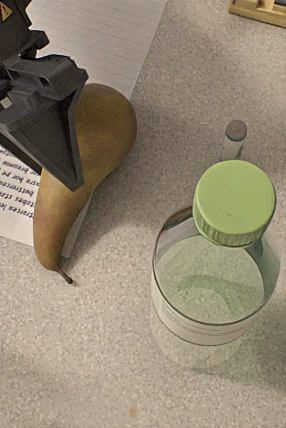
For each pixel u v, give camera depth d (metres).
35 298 0.533
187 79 0.595
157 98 0.589
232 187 0.319
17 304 0.532
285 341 0.522
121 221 0.553
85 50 0.604
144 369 0.516
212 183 0.319
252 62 0.600
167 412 0.506
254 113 0.584
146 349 0.521
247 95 0.590
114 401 0.508
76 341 0.523
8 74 0.490
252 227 0.313
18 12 0.475
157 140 0.576
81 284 0.537
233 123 0.527
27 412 0.506
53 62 0.456
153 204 0.558
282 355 0.519
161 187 0.563
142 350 0.520
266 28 0.611
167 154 0.572
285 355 0.519
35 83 0.447
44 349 0.521
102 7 0.618
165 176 0.566
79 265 0.542
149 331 0.525
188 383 0.512
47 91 0.434
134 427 0.502
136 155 0.572
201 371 0.515
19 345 0.522
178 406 0.507
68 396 0.510
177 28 0.611
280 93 0.590
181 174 0.566
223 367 0.516
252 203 0.316
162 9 0.618
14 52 0.467
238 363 0.517
